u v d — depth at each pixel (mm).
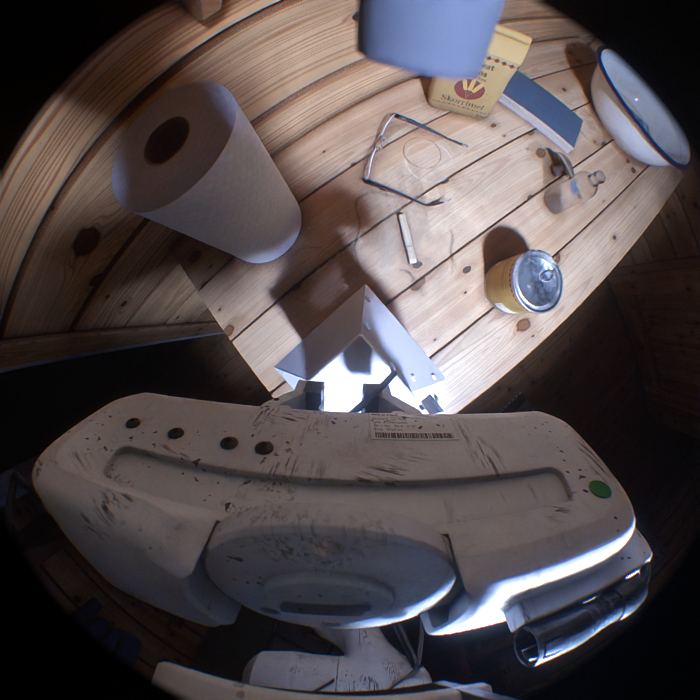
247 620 728
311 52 204
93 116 115
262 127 288
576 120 306
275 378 398
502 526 51
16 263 146
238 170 172
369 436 88
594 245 356
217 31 121
